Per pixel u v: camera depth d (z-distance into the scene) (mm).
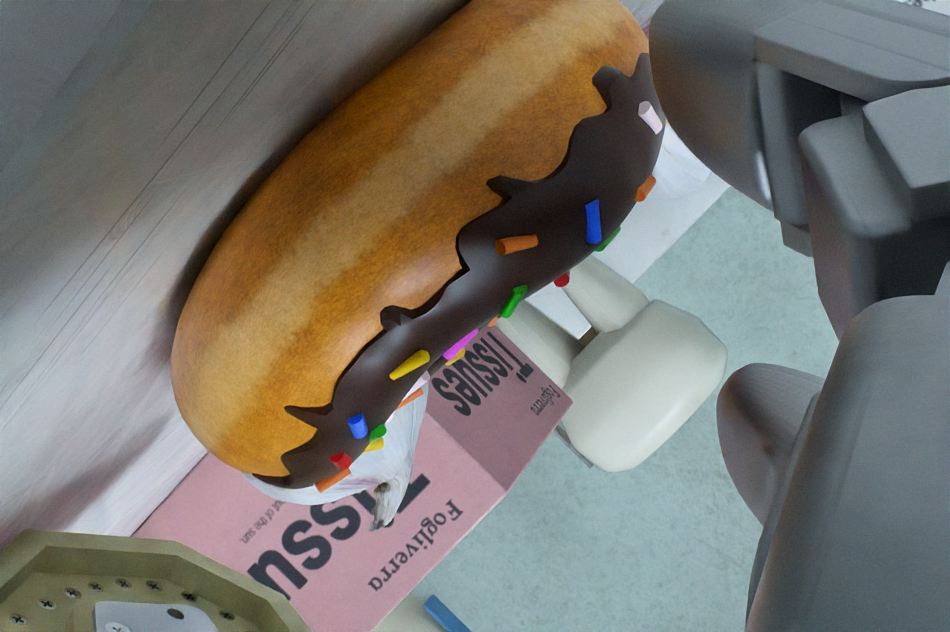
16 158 155
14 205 162
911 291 144
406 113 231
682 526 812
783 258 757
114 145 173
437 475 456
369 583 467
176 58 166
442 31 246
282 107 219
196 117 189
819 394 122
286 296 230
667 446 802
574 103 240
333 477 269
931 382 111
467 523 457
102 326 235
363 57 235
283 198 232
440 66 237
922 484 103
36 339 210
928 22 166
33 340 209
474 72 236
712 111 185
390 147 229
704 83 185
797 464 113
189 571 331
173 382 268
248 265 233
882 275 143
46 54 149
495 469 459
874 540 101
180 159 198
